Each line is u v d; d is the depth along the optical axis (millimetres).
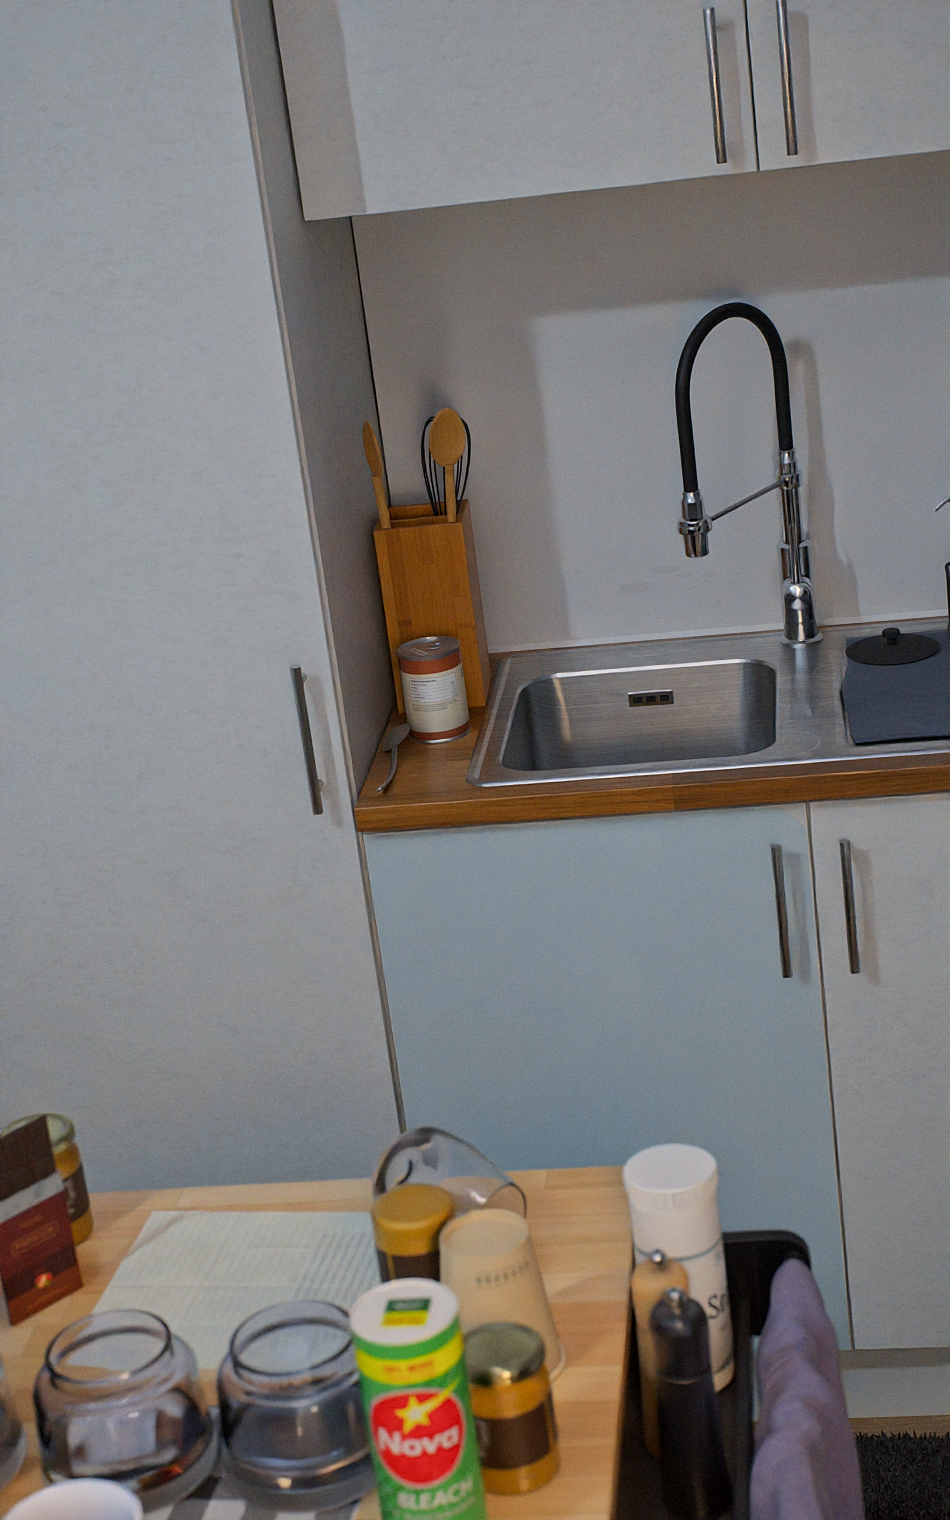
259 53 2656
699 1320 1688
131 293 2673
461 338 3146
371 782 2900
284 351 2685
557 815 2806
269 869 2898
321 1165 3032
